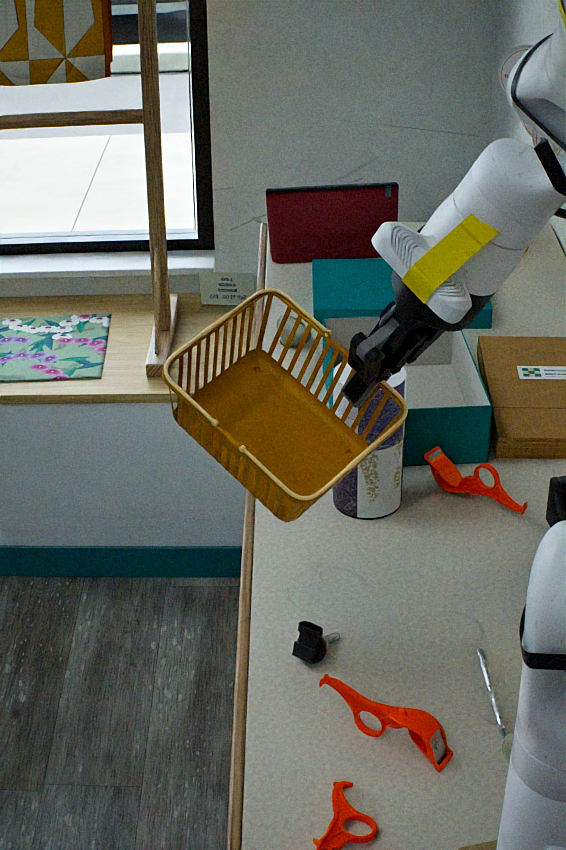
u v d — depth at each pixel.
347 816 1.045
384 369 1.088
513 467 1.516
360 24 2.725
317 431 1.173
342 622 1.280
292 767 1.109
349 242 2.013
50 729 2.446
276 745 1.133
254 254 2.999
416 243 0.978
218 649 2.653
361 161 2.884
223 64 2.774
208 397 1.169
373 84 2.793
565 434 1.522
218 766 2.363
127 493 2.763
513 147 0.953
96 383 2.678
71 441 2.700
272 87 2.799
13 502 2.778
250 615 1.296
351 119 2.835
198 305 2.985
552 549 0.807
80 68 2.500
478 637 1.255
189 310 2.964
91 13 2.451
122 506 2.779
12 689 2.545
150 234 2.695
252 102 2.817
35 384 2.679
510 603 1.299
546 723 0.836
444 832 1.038
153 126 2.577
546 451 1.521
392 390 1.113
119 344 2.826
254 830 1.045
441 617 1.283
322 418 1.180
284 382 1.191
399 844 1.028
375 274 1.914
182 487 2.754
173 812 2.261
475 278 0.991
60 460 2.724
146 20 2.466
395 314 1.037
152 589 2.827
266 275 1.986
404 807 1.065
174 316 2.872
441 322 1.025
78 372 2.715
